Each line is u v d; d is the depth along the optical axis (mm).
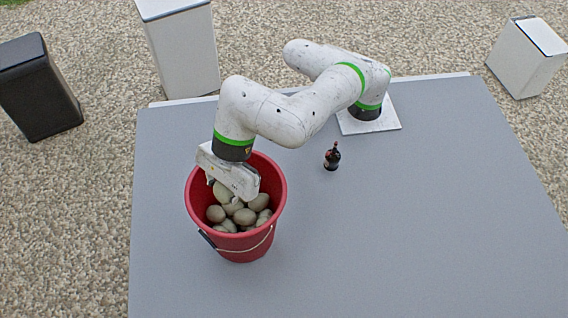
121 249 2180
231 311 1250
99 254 2160
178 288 1289
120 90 2849
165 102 1742
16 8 3446
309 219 1433
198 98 1756
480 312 1244
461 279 1307
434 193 1494
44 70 2216
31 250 2162
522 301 1260
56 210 2306
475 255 1355
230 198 1016
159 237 1388
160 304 1258
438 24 3320
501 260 1343
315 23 3292
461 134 1654
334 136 1641
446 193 1494
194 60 2520
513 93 2823
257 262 1342
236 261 1326
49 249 2168
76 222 2266
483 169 1556
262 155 1191
